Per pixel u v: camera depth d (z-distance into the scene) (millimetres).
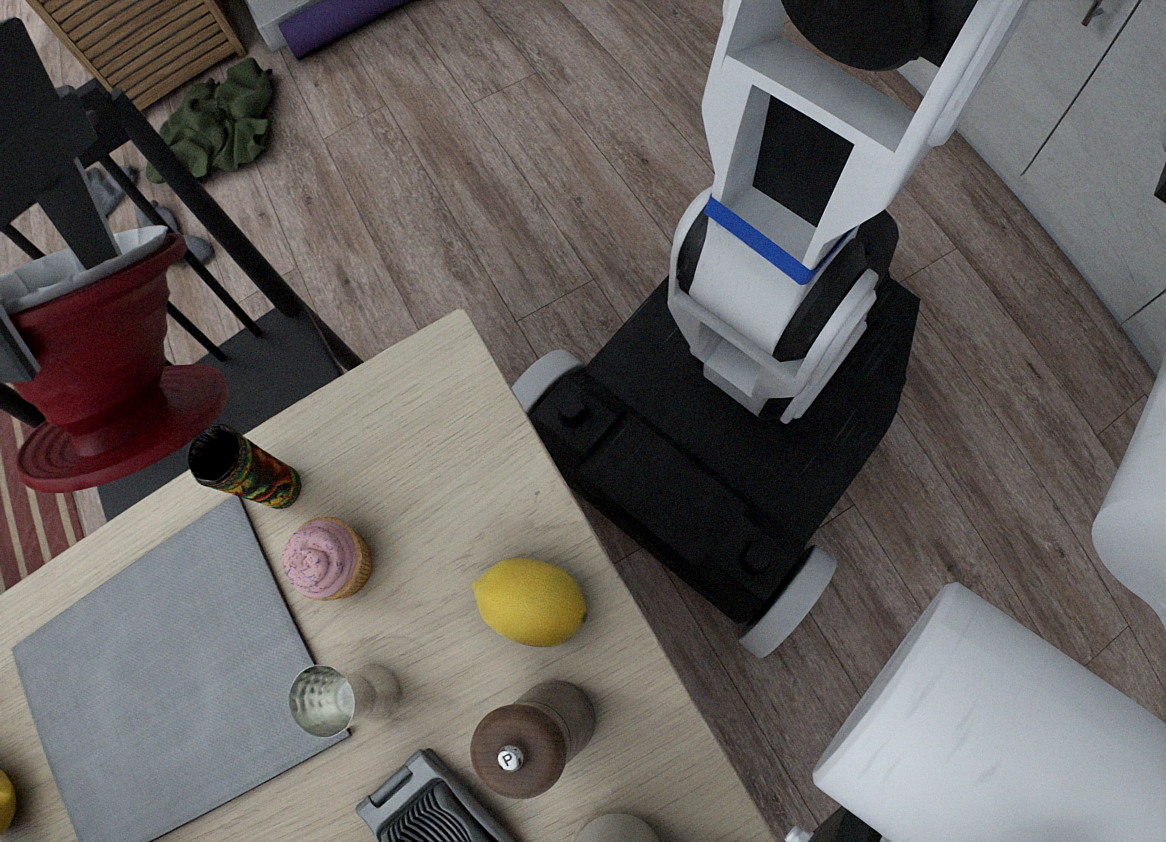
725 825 438
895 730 138
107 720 488
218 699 487
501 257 1439
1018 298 1310
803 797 1076
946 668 139
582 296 1394
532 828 449
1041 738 126
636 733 463
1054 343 1274
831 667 1139
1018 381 1258
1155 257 1042
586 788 454
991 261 1341
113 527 545
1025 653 141
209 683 492
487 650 490
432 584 508
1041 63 1059
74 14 1343
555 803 453
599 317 1377
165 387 355
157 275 293
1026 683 134
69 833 464
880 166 423
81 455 297
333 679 447
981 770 128
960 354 1286
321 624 506
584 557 505
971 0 322
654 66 1570
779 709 1127
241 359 908
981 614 150
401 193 1517
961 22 335
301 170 1573
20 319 232
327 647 500
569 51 1608
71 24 1356
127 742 481
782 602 995
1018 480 1200
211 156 1571
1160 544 161
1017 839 121
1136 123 938
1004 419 1238
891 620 1152
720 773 449
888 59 376
